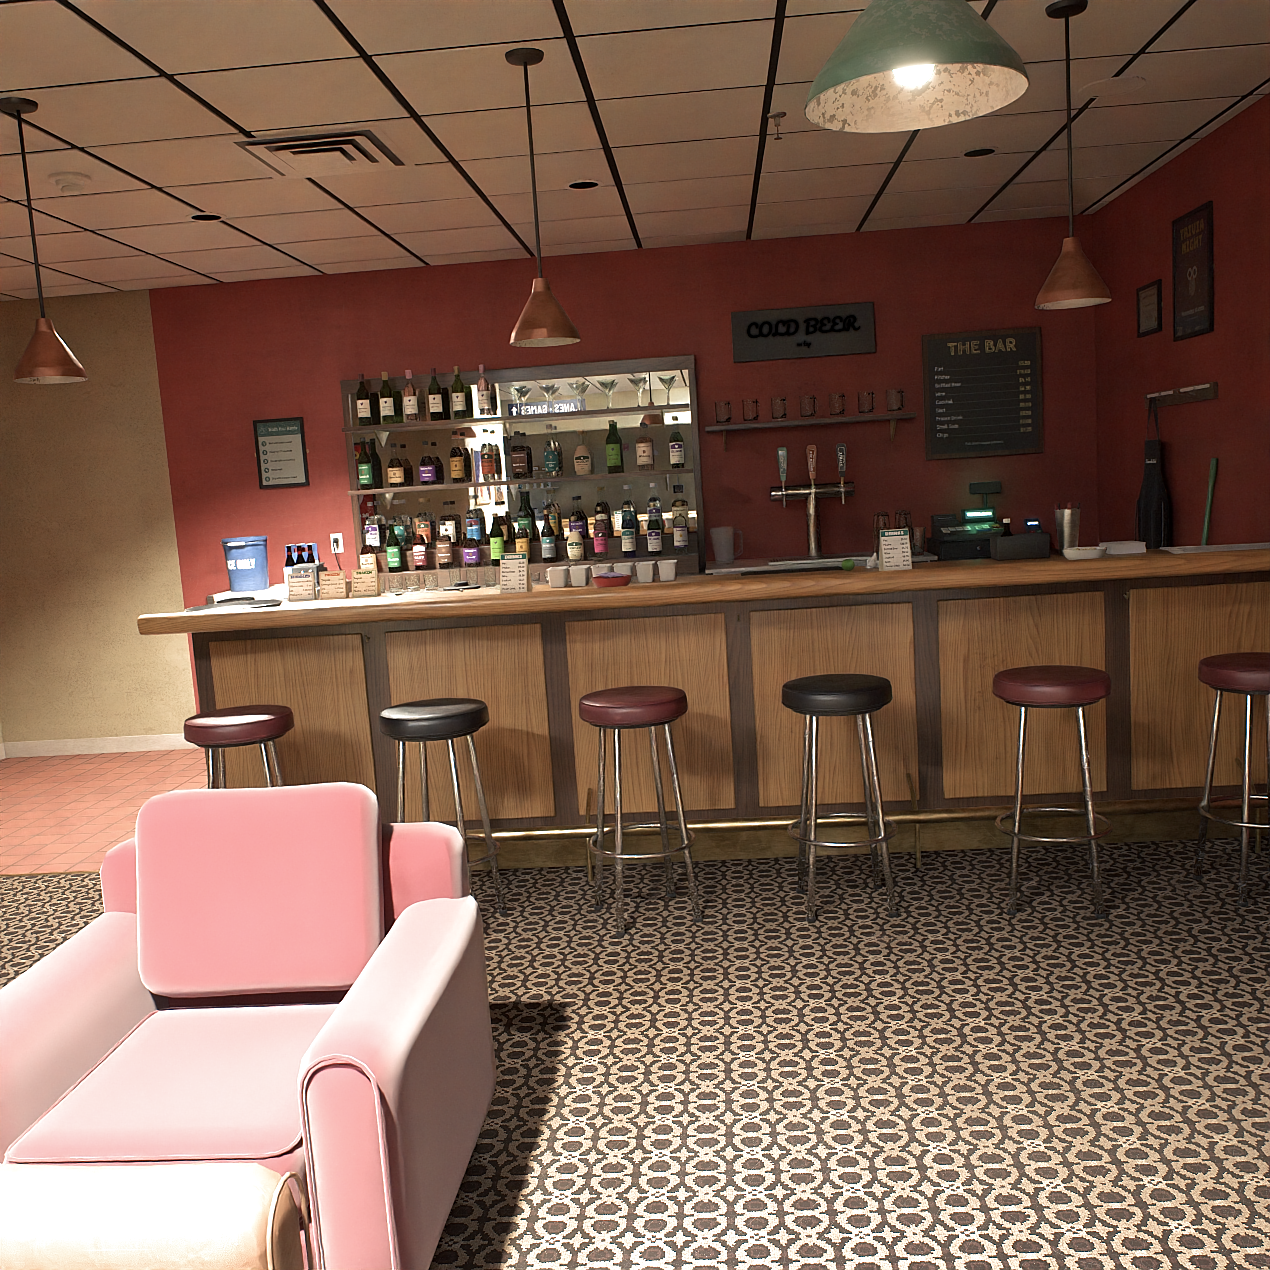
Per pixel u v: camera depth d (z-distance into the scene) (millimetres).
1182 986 3271
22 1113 2064
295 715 4638
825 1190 2457
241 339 7037
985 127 4752
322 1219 1934
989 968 3472
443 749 4618
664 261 6821
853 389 6849
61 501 7238
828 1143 2627
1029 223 6666
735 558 7022
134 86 3661
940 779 4521
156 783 6516
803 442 6907
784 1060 3011
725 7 3352
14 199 4861
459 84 3848
